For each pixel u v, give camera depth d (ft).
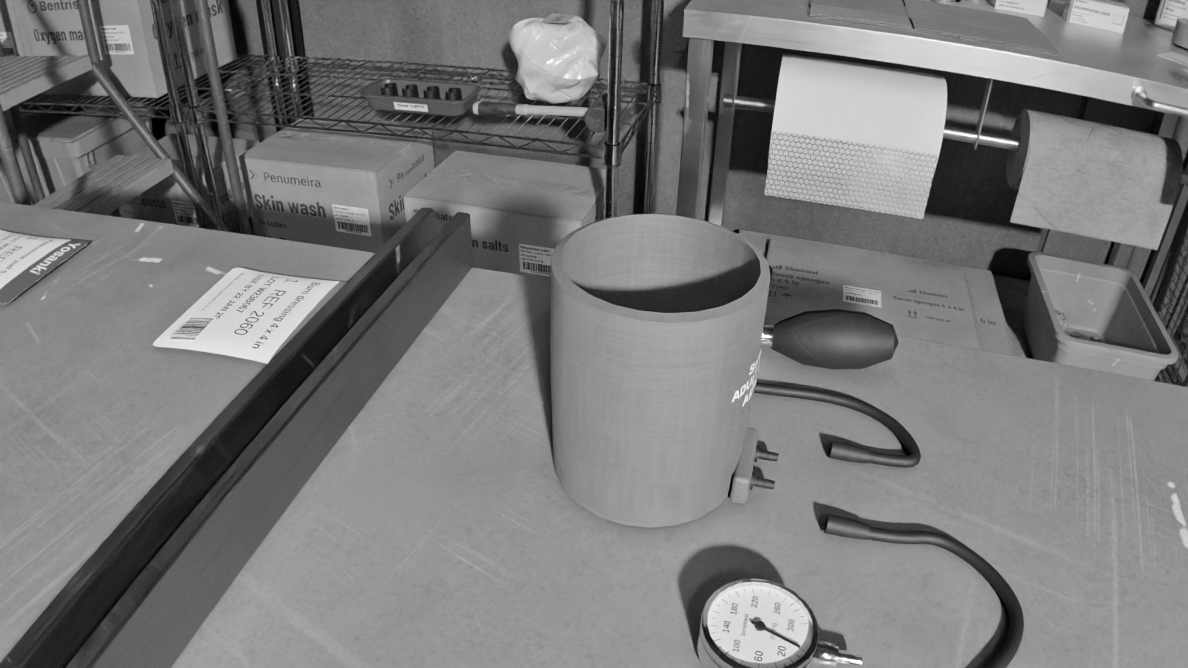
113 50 5.983
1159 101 3.916
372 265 1.909
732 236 1.439
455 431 1.680
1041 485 1.566
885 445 1.666
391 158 6.288
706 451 1.385
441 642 1.263
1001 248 7.003
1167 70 4.127
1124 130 4.442
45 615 1.065
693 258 1.524
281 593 1.327
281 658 1.222
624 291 1.579
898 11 4.568
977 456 1.639
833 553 1.427
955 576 1.380
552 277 1.336
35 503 1.458
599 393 1.322
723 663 1.160
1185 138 5.959
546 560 1.408
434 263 1.972
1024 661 1.228
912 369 1.887
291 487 1.487
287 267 2.222
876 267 6.718
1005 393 1.816
